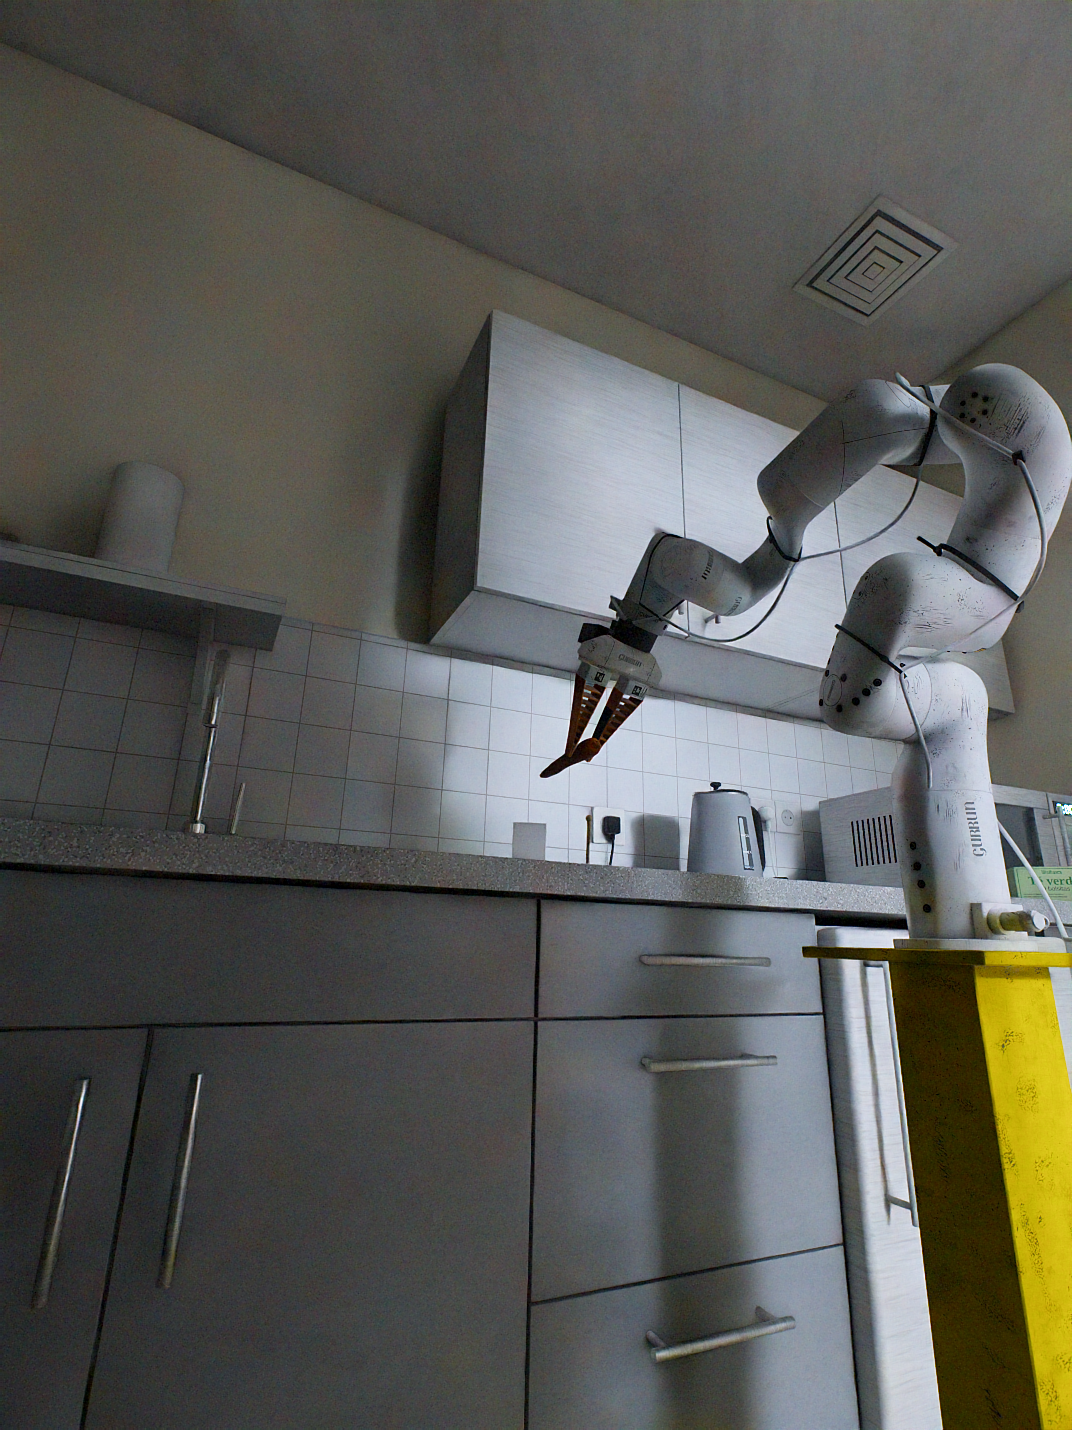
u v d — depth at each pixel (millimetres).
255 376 1570
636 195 1798
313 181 1779
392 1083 774
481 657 1613
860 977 1039
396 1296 723
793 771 1926
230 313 1585
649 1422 793
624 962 930
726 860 1423
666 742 1771
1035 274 1976
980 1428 593
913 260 1930
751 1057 925
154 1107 680
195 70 1564
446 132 1670
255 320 1606
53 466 1343
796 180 1752
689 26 1464
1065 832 1573
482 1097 810
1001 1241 597
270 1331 672
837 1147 994
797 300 2077
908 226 1848
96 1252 635
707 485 1637
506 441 1422
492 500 1369
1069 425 1925
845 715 758
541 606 1377
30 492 1314
